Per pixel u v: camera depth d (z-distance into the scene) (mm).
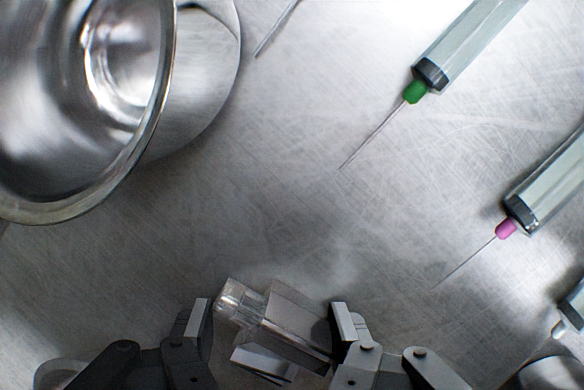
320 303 202
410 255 192
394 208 186
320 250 194
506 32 159
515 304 196
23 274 212
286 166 183
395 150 178
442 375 131
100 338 220
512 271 191
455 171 179
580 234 183
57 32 155
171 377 119
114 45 171
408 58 166
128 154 94
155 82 89
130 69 174
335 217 189
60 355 228
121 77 175
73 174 128
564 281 191
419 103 172
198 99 125
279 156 182
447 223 186
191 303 207
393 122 175
